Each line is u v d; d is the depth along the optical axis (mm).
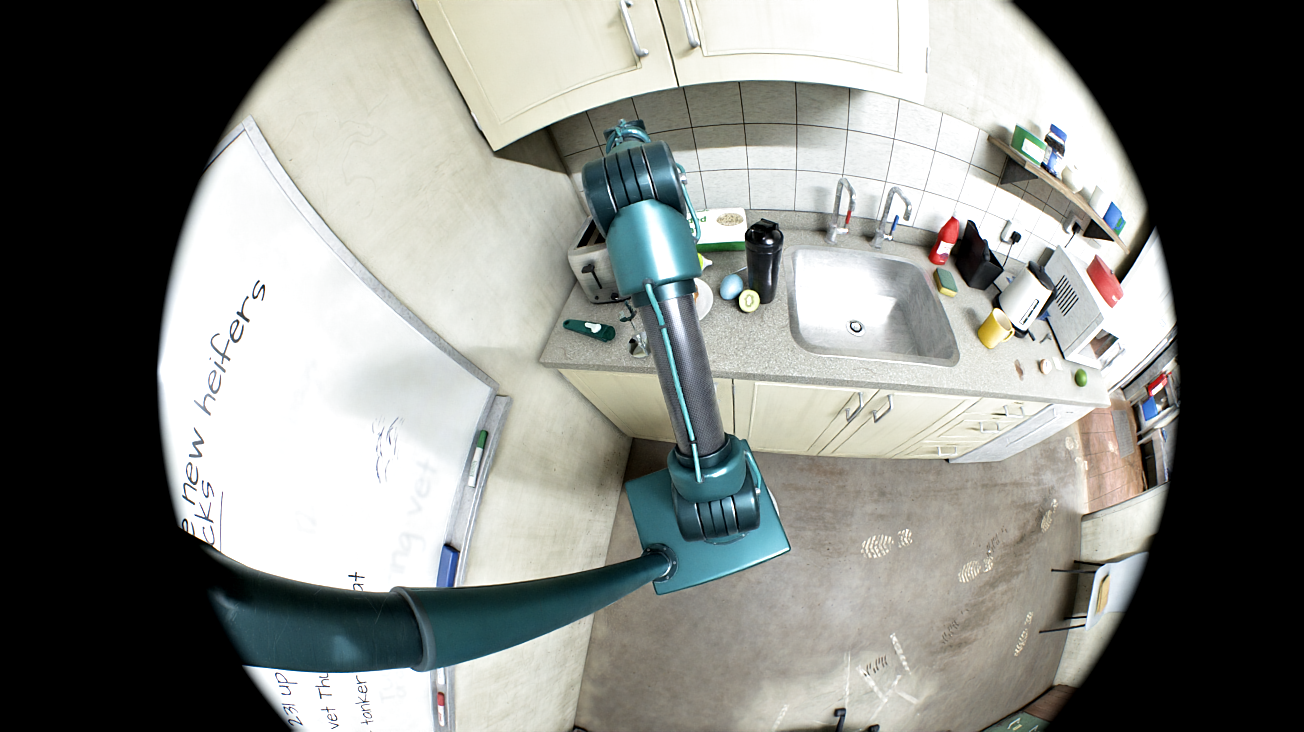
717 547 554
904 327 758
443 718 216
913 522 1008
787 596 1031
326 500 215
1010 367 436
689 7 192
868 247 742
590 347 771
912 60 147
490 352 633
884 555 985
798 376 601
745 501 376
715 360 665
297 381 182
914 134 403
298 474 170
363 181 225
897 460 1182
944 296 595
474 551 554
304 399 195
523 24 198
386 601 67
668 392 342
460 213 468
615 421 1265
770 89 460
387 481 348
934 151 410
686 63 297
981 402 526
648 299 298
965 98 211
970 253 528
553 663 777
